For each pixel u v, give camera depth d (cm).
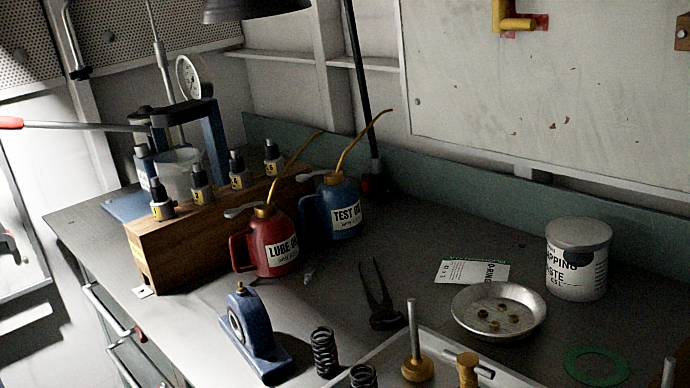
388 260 97.1
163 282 96.0
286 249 95.7
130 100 153.0
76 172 148.1
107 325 144.3
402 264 95.3
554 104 84.6
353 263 97.7
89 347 161.1
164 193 95.3
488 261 91.1
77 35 138.0
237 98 173.9
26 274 135.9
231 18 66.6
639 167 77.8
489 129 95.9
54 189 145.4
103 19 141.0
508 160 94.7
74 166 147.4
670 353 67.9
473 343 74.5
